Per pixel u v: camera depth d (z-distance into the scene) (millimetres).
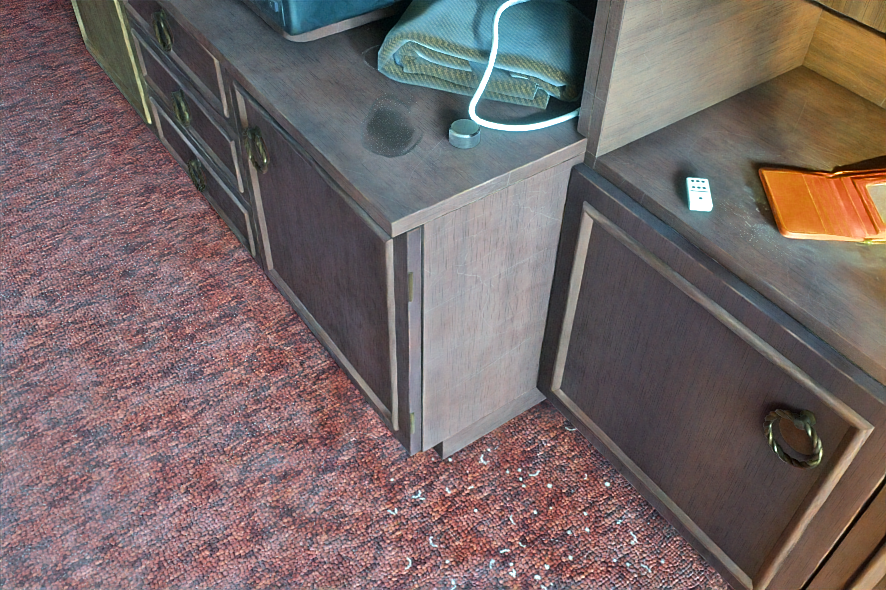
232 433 1249
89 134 1775
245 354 1357
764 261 829
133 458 1215
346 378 1326
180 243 1541
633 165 936
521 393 1243
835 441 793
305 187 1065
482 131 951
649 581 1098
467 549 1125
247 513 1156
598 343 1062
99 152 1731
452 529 1145
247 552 1116
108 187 1651
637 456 1096
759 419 869
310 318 1284
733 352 860
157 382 1313
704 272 846
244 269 1496
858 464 780
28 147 1739
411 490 1187
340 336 1203
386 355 1072
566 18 1029
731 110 1018
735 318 836
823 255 837
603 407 1116
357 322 1114
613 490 1193
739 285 826
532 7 1046
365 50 1073
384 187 876
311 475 1201
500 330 1093
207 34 1094
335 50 1071
